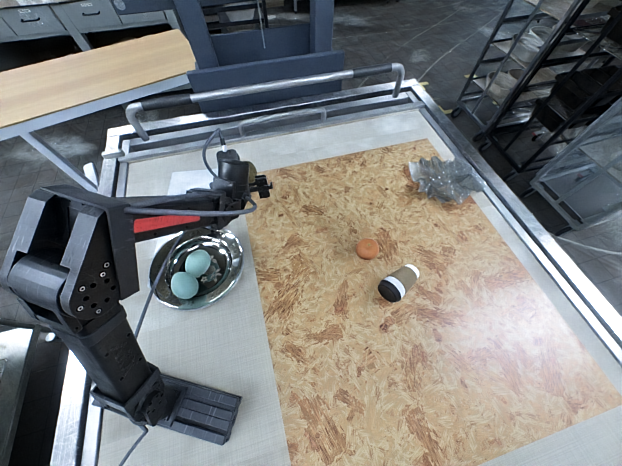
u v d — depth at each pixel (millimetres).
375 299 635
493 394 536
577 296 637
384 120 987
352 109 1032
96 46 2295
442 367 560
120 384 334
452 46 3113
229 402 493
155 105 815
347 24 3397
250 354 572
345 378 549
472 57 2984
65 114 1326
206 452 487
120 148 896
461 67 2872
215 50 893
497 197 793
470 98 2313
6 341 1182
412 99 1047
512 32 3308
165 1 757
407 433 502
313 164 867
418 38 3211
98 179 2011
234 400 495
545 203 1915
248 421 511
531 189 1854
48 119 1304
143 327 600
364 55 2994
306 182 826
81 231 229
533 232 718
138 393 366
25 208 239
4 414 1044
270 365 561
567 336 594
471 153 876
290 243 714
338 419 513
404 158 883
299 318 611
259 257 691
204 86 900
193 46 816
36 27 1788
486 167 843
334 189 812
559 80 1598
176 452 486
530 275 669
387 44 3129
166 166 860
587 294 629
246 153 893
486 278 665
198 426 480
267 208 773
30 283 227
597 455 487
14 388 1089
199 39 805
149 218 306
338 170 853
